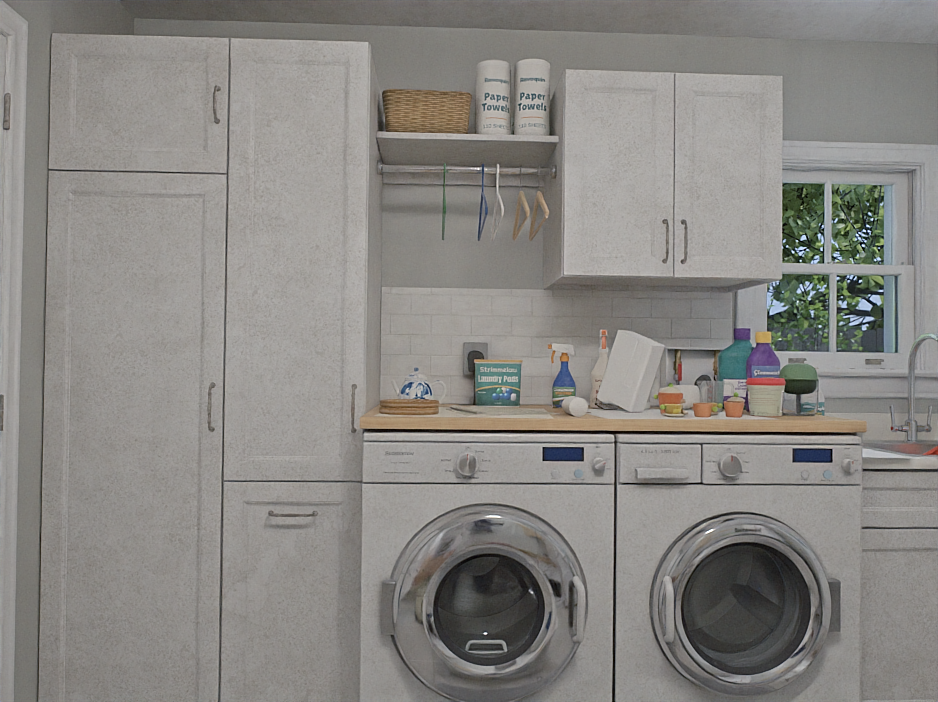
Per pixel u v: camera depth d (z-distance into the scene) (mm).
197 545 2297
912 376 2893
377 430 2222
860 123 3057
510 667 2081
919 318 3068
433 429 2279
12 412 2096
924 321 3049
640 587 2154
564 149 2536
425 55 2983
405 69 2978
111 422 2294
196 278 2312
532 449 2142
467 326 2965
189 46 2315
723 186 2564
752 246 2565
